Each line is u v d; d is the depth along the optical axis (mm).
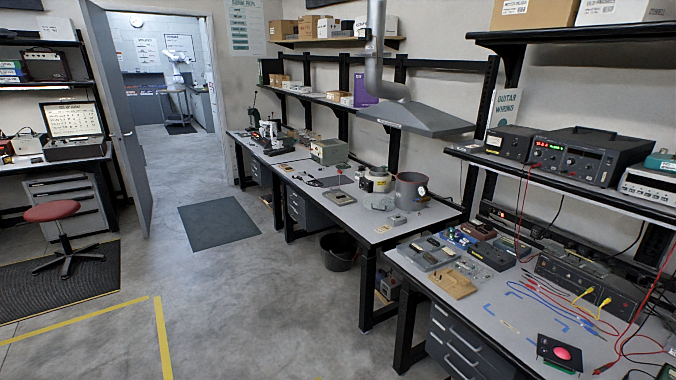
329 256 2676
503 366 1205
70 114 3122
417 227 1907
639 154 1168
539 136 1289
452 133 1805
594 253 1475
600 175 1141
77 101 3113
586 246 1497
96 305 2398
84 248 2938
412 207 2076
